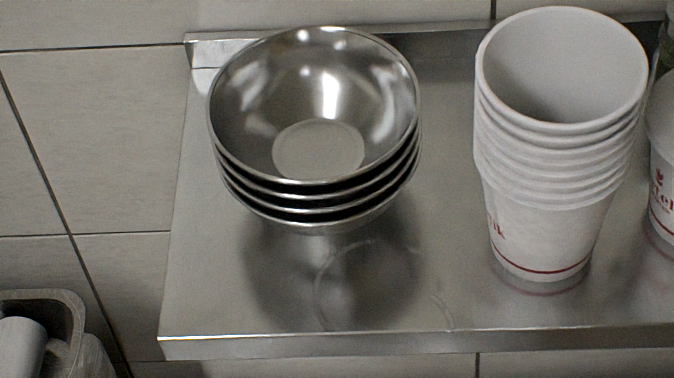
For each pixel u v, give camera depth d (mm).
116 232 1117
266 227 814
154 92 957
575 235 720
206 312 773
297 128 811
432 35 885
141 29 900
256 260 797
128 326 1251
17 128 994
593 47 693
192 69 916
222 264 797
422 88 886
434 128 860
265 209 762
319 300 773
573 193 676
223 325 766
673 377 1329
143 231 1115
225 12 885
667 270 768
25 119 985
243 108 795
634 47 661
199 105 891
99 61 928
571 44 699
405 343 764
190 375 1336
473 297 766
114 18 891
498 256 777
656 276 766
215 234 813
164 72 938
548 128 628
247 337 761
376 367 1317
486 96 647
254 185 731
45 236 1122
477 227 801
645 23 873
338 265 789
